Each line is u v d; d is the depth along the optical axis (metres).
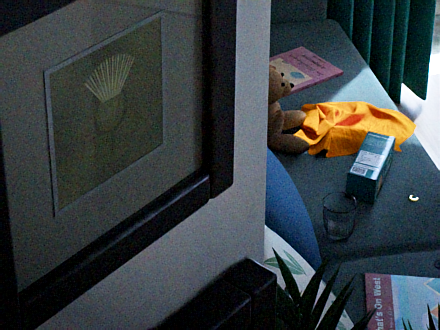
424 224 2.462
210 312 0.478
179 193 0.419
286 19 3.443
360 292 2.255
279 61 3.130
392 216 2.484
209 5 0.398
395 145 2.746
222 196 0.482
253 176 0.498
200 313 0.477
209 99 0.417
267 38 0.472
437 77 3.927
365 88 3.019
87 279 0.387
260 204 0.511
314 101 2.947
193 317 0.475
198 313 0.477
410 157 2.708
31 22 0.326
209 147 0.428
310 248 2.240
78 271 0.382
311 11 3.447
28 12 0.323
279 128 2.649
